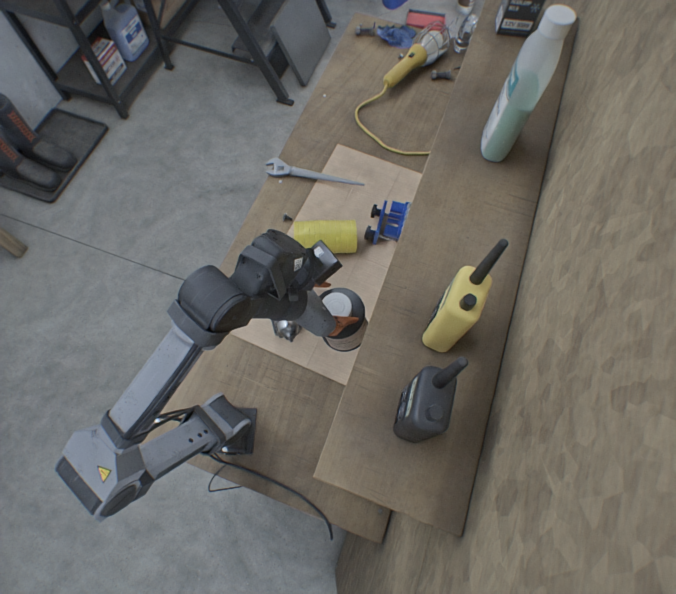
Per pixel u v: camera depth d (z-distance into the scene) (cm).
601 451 25.5
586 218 39.9
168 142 231.6
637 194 32.0
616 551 21.5
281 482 85.7
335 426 46.6
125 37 224.2
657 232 27.7
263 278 46.4
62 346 188.0
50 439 173.4
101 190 219.2
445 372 33.3
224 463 83.6
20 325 191.3
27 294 197.0
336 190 112.1
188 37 262.6
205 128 235.7
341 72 128.8
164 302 196.6
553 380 35.0
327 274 54.3
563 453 29.6
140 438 47.3
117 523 162.4
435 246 55.2
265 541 160.9
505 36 70.3
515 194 58.5
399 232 99.3
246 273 47.0
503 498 36.6
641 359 24.8
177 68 252.5
